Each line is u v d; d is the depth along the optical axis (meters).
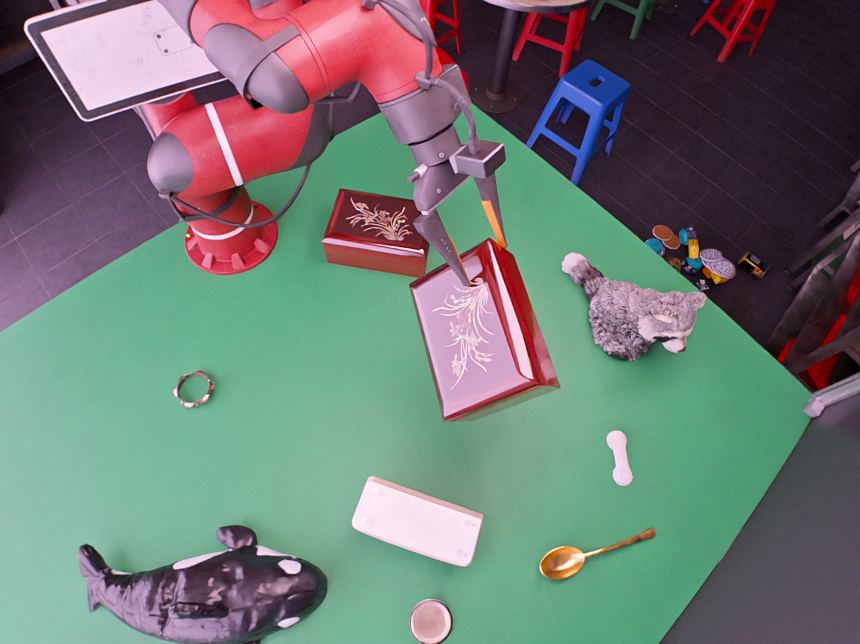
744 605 0.656
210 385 0.886
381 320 0.989
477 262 0.649
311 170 1.156
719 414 0.950
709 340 1.027
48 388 0.871
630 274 1.089
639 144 2.589
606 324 0.964
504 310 0.615
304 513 0.814
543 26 3.041
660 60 2.991
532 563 0.803
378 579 0.776
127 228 2.096
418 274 1.027
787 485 0.834
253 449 0.855
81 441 0.833
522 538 0.821
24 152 2.264
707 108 2.807
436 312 0.675
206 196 0.808
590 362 0.982
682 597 0.790
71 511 0.779
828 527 0.636
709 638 0.658
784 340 1.857
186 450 0.844
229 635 0.655
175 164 0.692
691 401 0.959
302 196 1.118
